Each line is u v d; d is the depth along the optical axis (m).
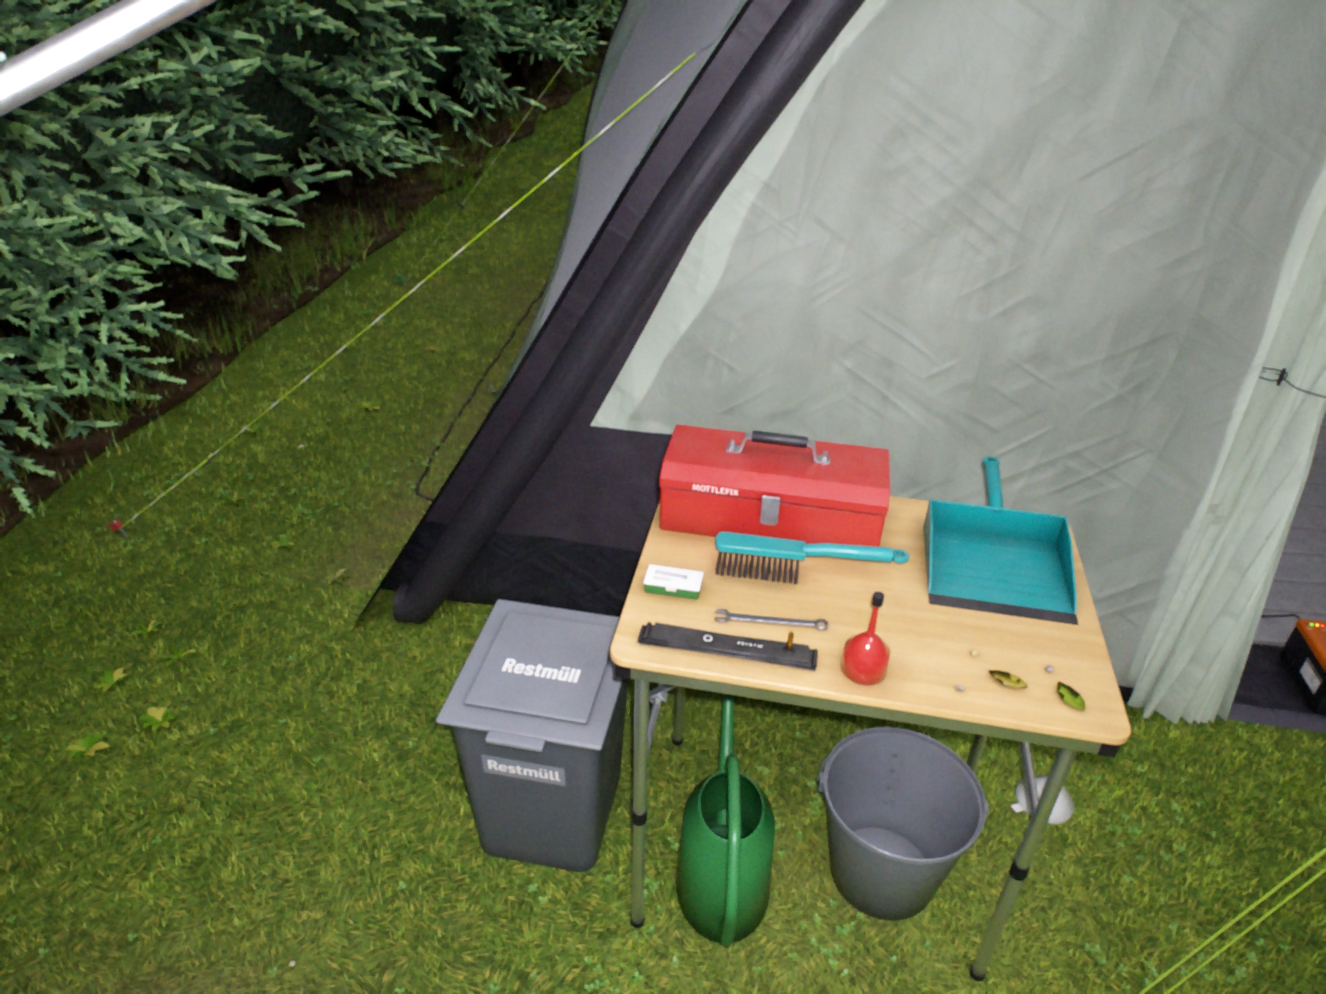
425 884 1.769
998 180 1.722
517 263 4.419
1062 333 1.833
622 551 2.262
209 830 1.854
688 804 1.685
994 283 1.804
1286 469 1.807
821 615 1.381
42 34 2.714
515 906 1.736
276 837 1.844
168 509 2.730
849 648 1.261
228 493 2.804
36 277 3.115
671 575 1.416
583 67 8.331
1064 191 1.714
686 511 1.512
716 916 1.646
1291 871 1.838
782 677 1.274
